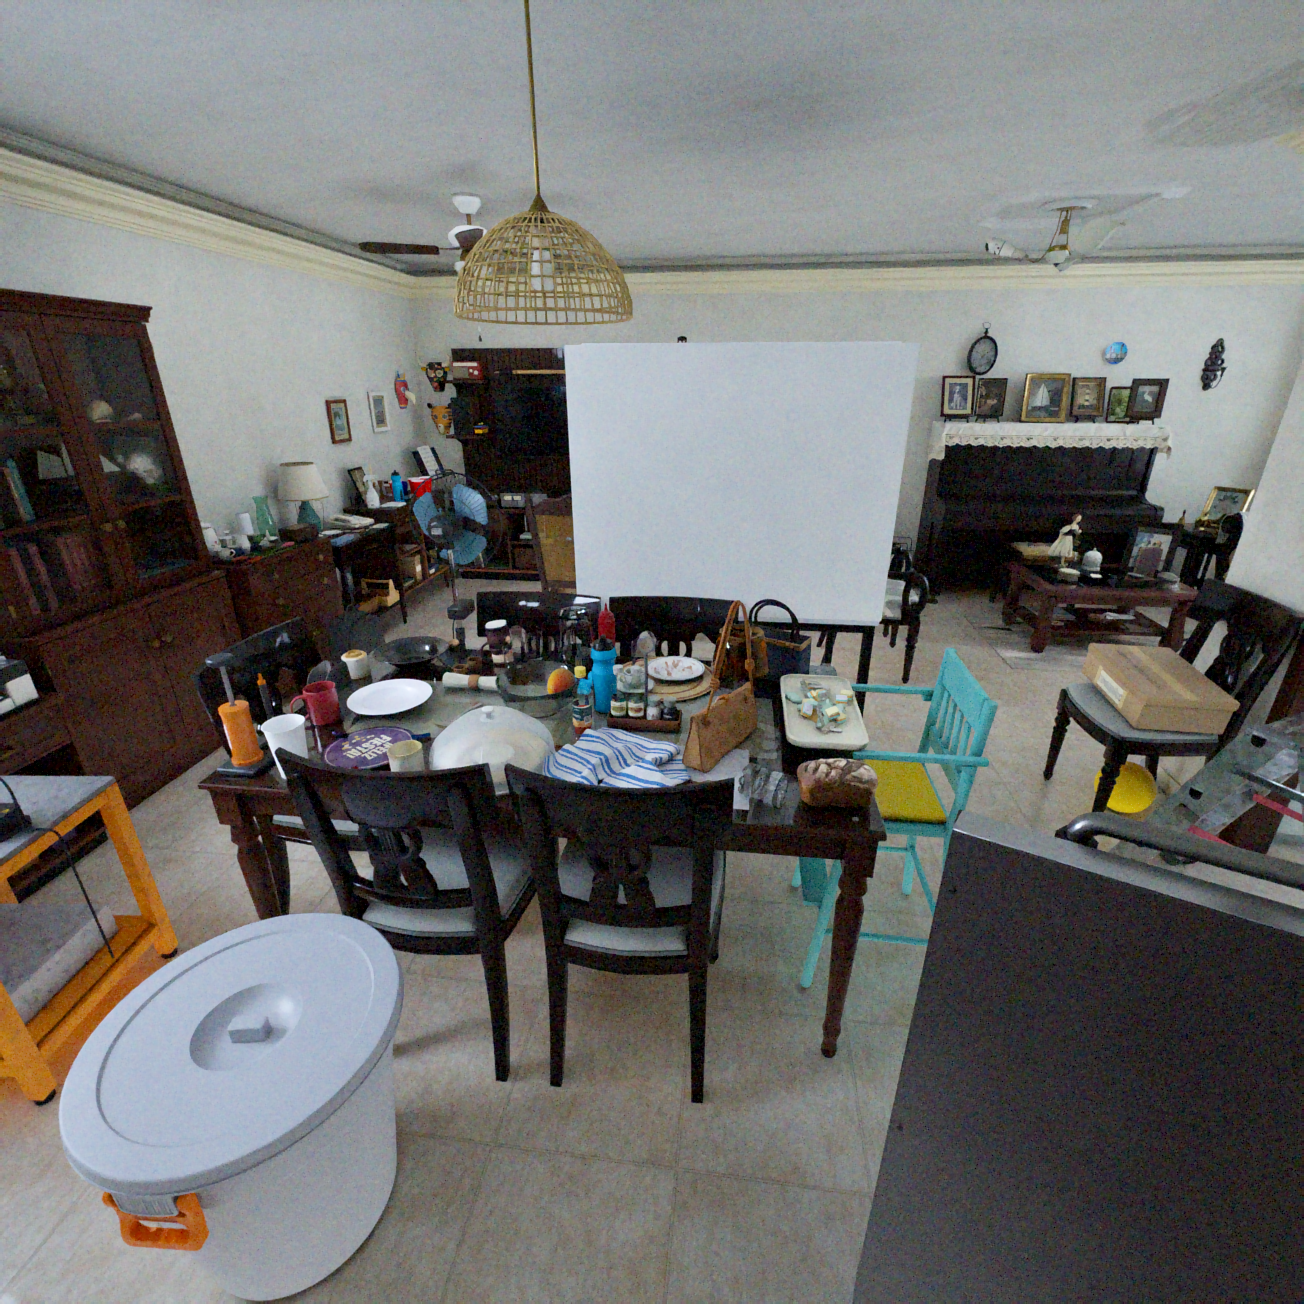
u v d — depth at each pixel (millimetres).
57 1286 1280
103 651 2521
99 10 1604
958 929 569
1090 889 499
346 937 1386
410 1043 1748
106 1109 1065
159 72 1929
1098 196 3252
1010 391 5079
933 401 5171
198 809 2699
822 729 1651
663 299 5124
